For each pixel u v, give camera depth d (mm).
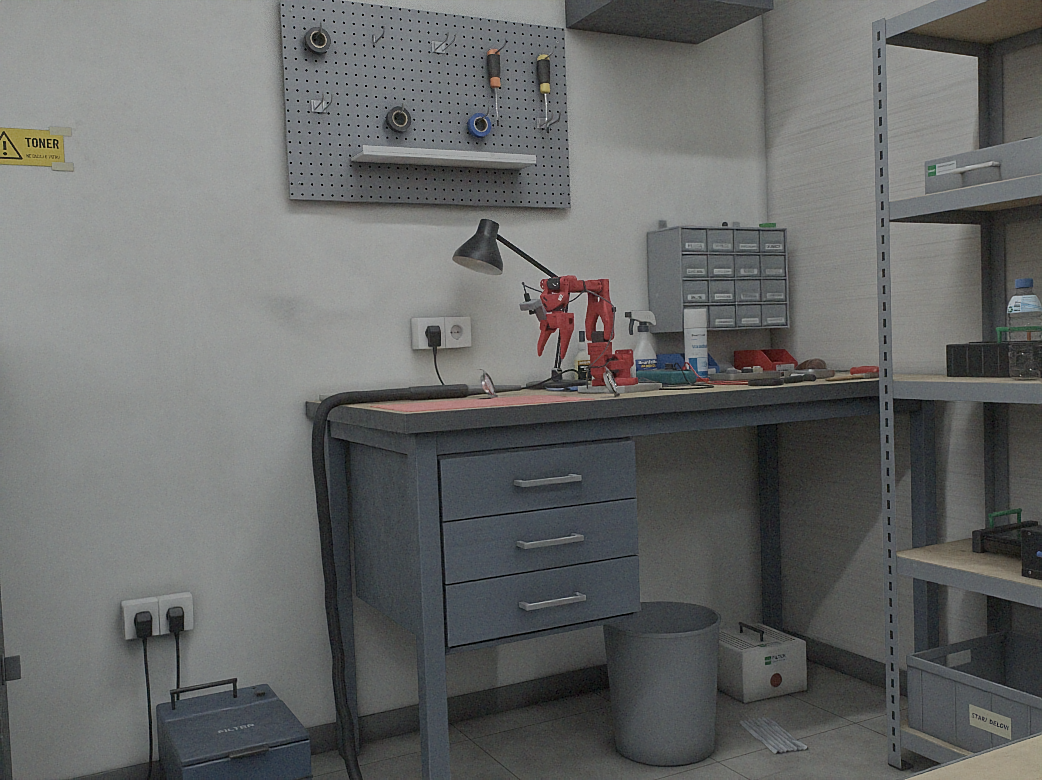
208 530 2412
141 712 2352
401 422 1904
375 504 2317
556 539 2038
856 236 2856
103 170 2285
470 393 2379
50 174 2236
